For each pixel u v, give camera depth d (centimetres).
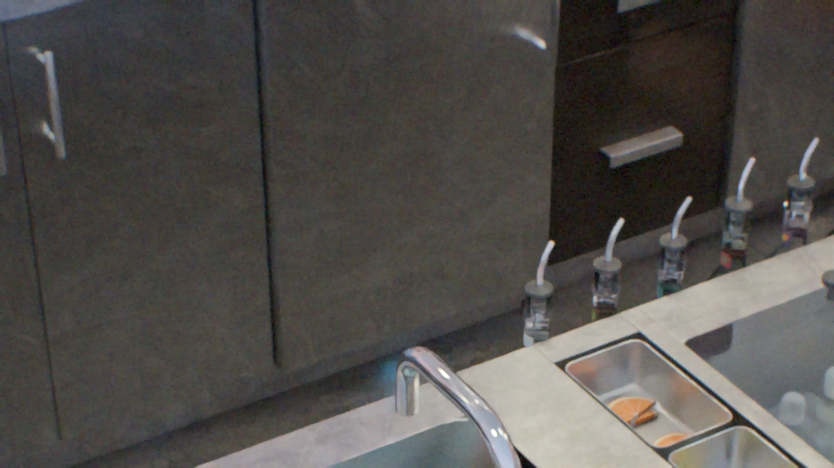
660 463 211.3
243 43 323.4
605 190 385.9
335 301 357.9
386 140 345.7
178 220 334.2
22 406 336.4
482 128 355.8
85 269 329.3
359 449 212.6
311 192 342.7
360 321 363.5
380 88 339.4
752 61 385.8
